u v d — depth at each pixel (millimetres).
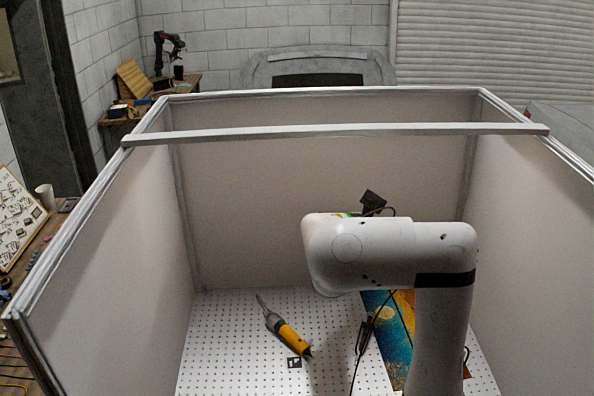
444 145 1319
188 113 1249
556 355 870
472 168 1337
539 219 954
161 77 4058
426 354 736
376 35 4089
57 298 595
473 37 4039
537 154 949
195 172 1349
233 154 1321
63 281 617
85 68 2863
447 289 695
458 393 738
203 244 1491
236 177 1362
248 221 1447
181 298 1361
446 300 698
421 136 1302
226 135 884
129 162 939
